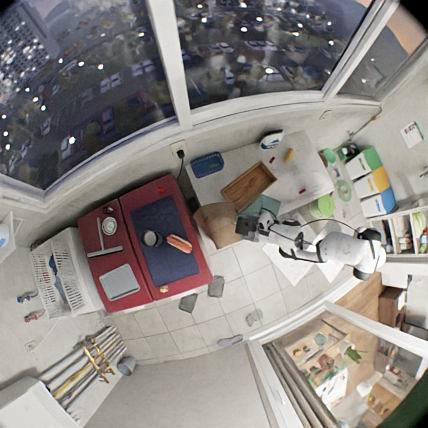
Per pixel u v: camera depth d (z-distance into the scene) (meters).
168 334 1.709
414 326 0.807
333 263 1.091
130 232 0.954
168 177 0.981
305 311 1.690
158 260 0.933
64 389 0.608
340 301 1.687
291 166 1.098
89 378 0.963
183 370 1.417
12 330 0.505
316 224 1.798
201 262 0.930
